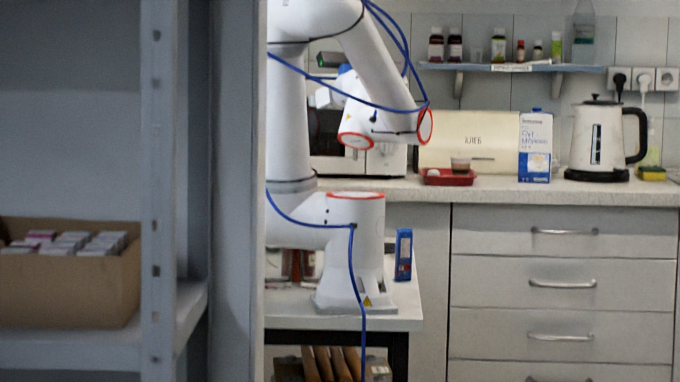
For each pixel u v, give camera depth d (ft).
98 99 6.588
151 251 5.325
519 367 13.571
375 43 9.545
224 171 6.619
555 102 15.098
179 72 6.563
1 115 6.608
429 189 13.268
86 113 6.598
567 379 13.575
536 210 13.369
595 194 13.238
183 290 6.369
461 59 14.872
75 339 5.433
